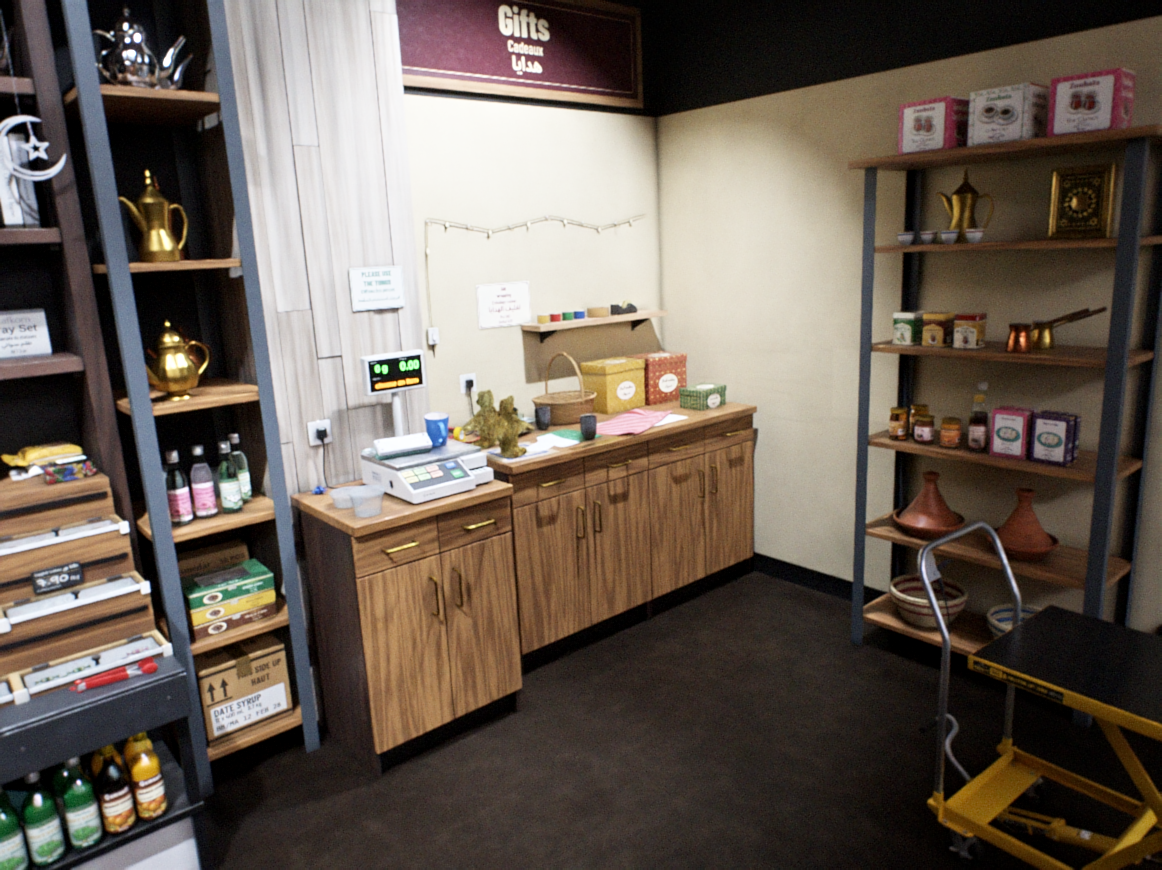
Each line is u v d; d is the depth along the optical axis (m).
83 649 2.284
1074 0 2.842
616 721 3.054
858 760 2.764
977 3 3.076
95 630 2.297
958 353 2.995
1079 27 2.845
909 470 3.591
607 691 3.262
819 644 3.559
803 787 2.642
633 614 3.859
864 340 3.264
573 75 3.942
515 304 3.923
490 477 2.960
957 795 2.361
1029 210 3.067
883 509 3.747
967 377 3.351
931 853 2.337
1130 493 2.956
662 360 4.234
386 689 2.729
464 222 3.686
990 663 2.105
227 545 2.981
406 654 2.761
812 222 3.762
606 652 3.575
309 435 2.956
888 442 3.282
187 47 2.809
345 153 2.904
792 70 3.702
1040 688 2.011
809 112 3.675
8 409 2.668
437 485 2.791
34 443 2.728
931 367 3.458
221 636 2.712
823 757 2.789
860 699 3.125
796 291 3.891
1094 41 2.819
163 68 2.441
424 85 3.442
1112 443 2.664
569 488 3.409
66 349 2.706
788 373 4.007
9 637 2.166
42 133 2.380
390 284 3.077
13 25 2.421
